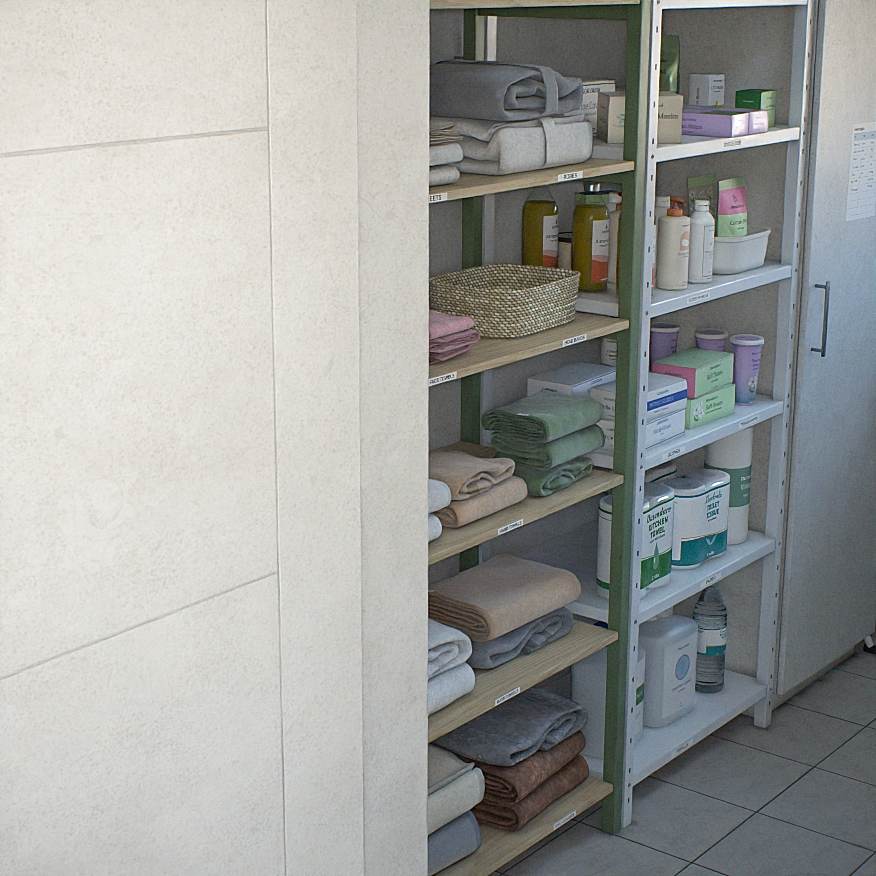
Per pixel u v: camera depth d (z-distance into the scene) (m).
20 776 1.559
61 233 1.490
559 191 4.133
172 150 1.576
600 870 3.745
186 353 1.634
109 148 1.517
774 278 4.062
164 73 1.553
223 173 1.632
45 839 1.596
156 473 1.630
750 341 4.108
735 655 4.508
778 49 4.074
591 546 4.251
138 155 1.545
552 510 3.463
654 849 3.838
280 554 1.791
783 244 4.124
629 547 3.728
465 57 3.696
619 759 3.855
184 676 1.708
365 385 1.905
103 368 1.555
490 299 3.360
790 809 4.020
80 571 1.575
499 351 3.276
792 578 4.370
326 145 1.740
